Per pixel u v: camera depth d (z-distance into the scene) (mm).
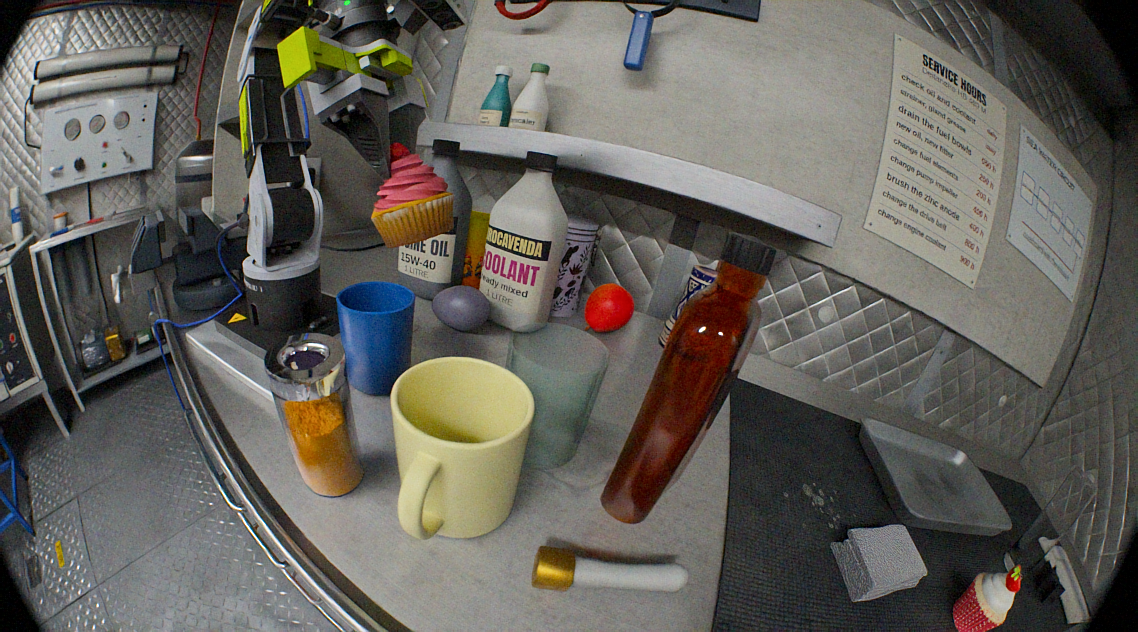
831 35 343
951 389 408
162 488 560
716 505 252
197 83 848
